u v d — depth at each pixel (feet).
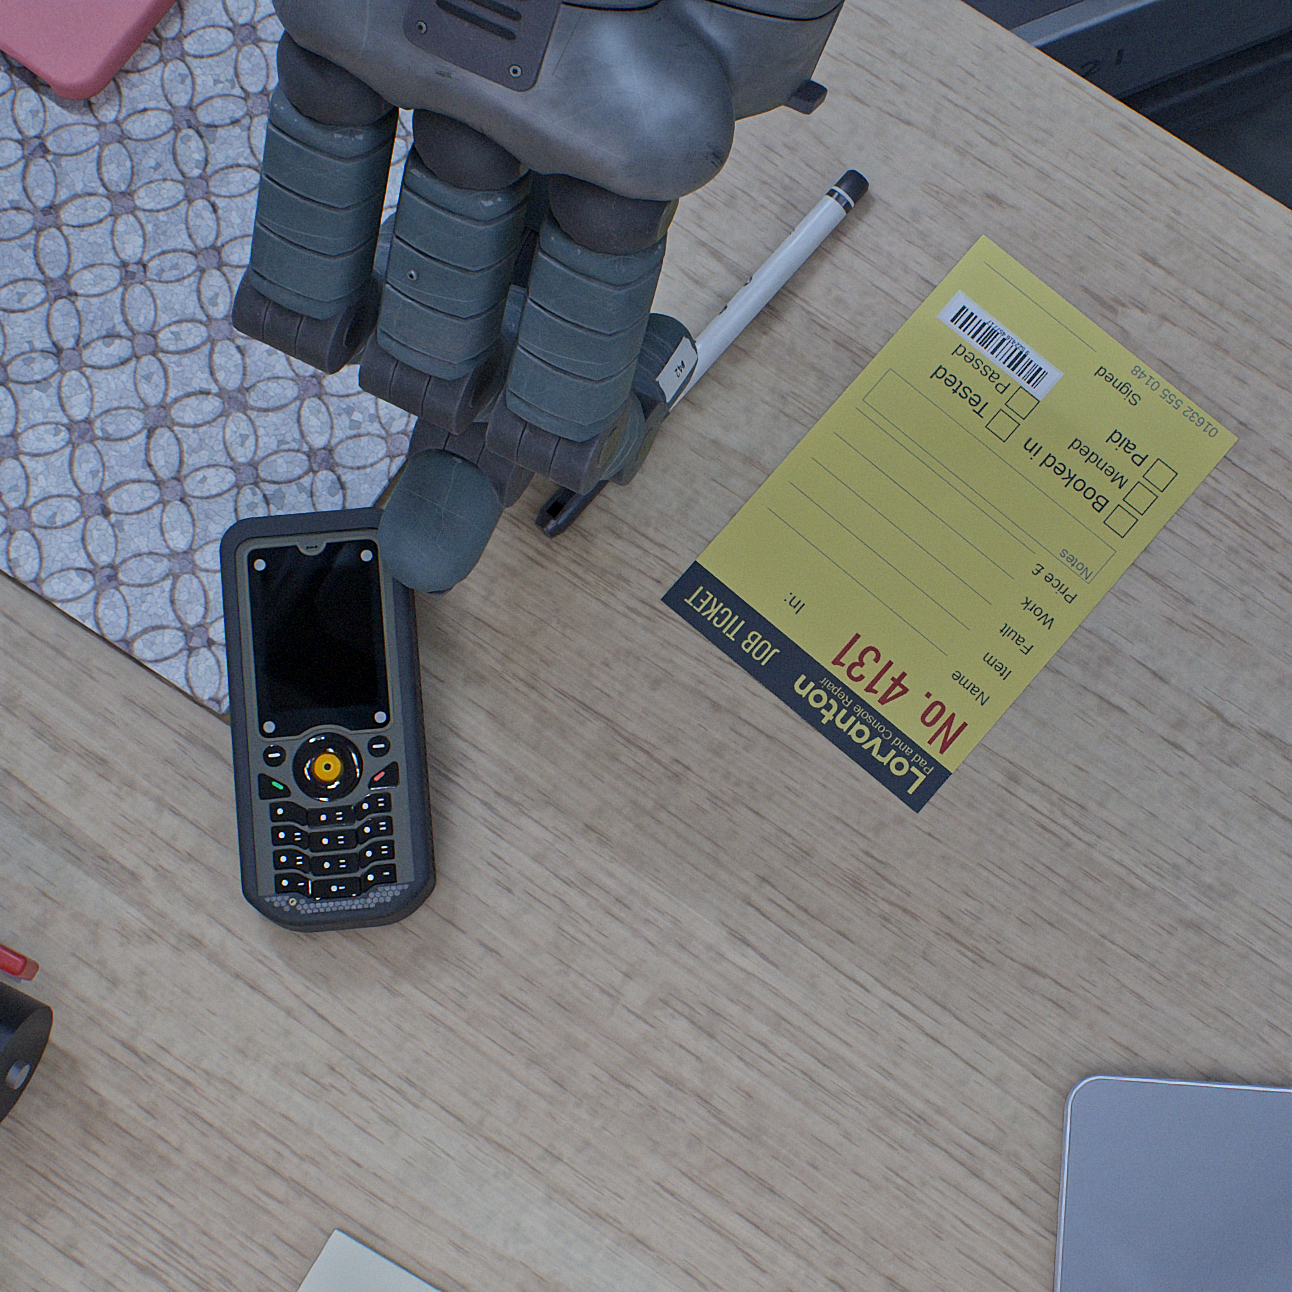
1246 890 3.101
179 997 3.084
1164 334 3.212
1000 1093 3.064
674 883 3.104
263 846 3.036
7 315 3.206
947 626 3.152
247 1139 3.057
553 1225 3.041
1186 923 3.095
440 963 3.090
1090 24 5.438
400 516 2.991
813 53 2.591
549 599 3.160
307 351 2.724
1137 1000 3.081
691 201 3.241
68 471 3.174
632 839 3.113
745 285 3.198
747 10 2.512
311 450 3.178
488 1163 3.052
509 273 2.644
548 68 2.426
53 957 3.092
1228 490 3.180
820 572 3.163
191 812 3.119
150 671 3.147
